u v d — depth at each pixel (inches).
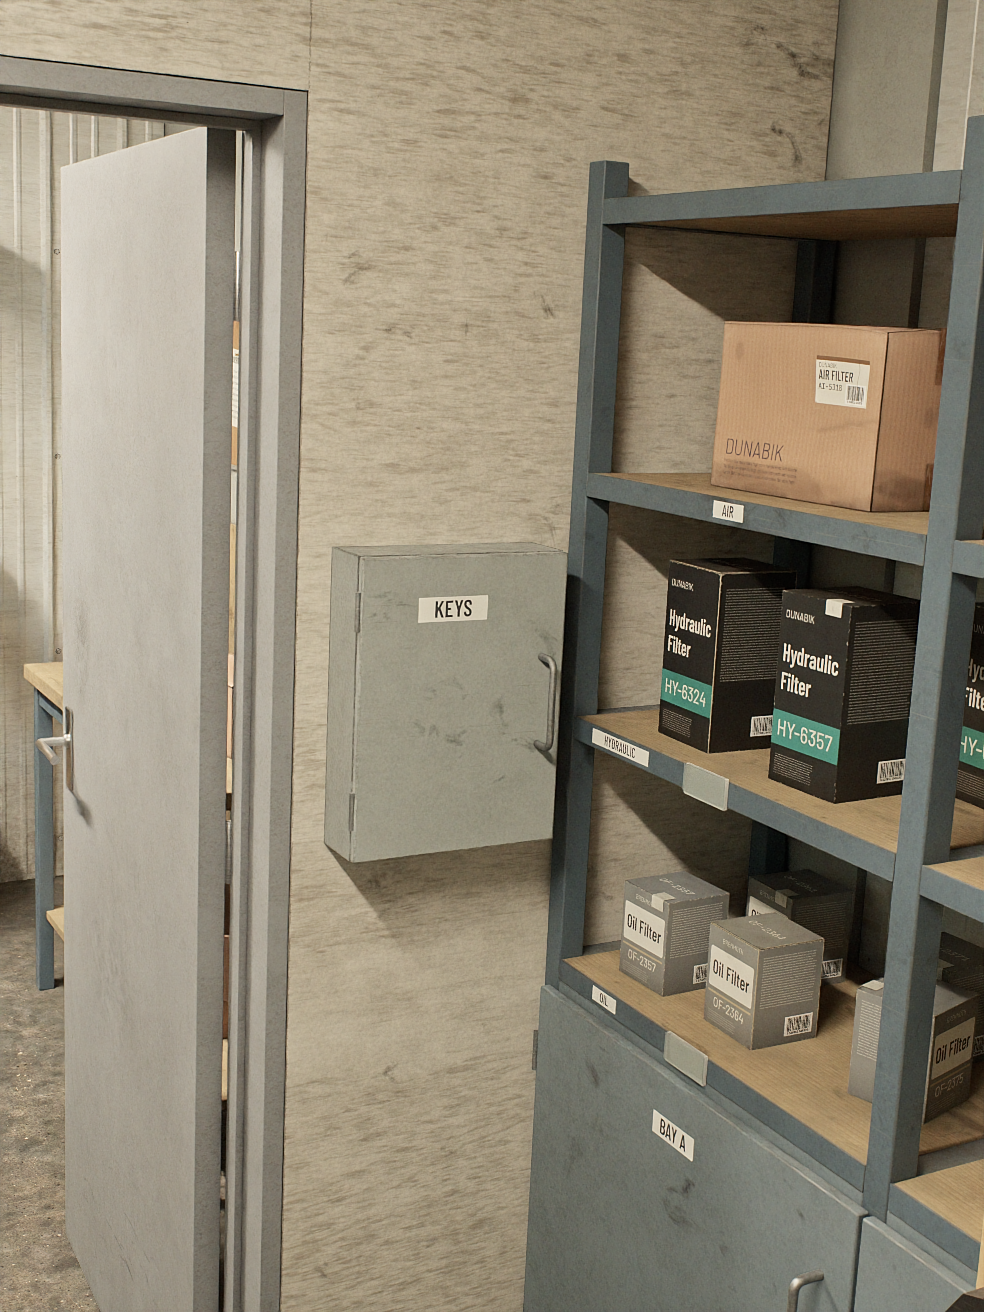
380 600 81.92
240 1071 91.02
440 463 86.47
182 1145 96.31
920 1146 73.85
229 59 77.16
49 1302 119.36
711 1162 80.62
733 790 78.72
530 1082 97.06
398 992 91.47
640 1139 86.11
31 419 196.69
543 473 89.57
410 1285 95.69
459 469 87.07
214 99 77.19
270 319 81.84
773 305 94.76
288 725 85.15
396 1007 91.60
